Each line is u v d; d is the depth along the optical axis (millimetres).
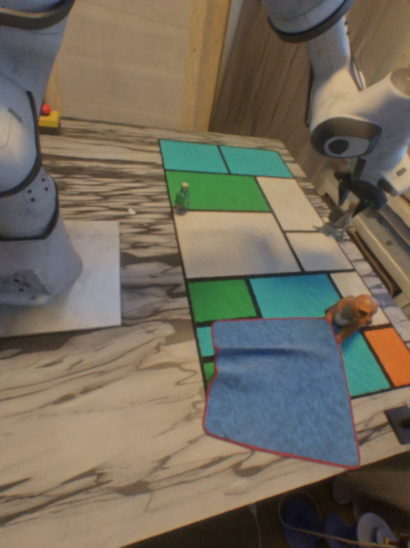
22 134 311
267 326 628
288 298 700
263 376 540
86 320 540
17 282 498
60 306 546
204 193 907
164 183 896
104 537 368
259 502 1081
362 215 1286
